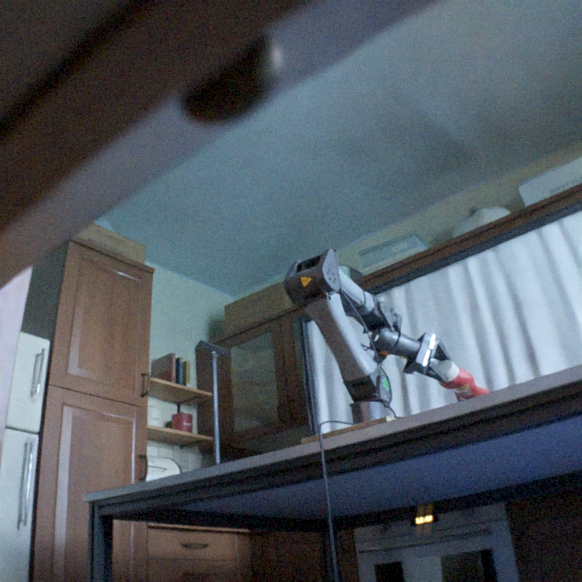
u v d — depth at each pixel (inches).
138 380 96.74
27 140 4.93
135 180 10.13
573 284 72.02
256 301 137.88
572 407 31.12
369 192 126.79
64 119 4.75
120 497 54.25
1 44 4.30
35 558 69.37
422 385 81.20
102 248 103.82
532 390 32.77
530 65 95.55
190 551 87.33
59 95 4.51
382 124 108.45
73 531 75.33
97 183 10.13
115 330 98.19
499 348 75.91
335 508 68.61
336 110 104.81
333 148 113.92
